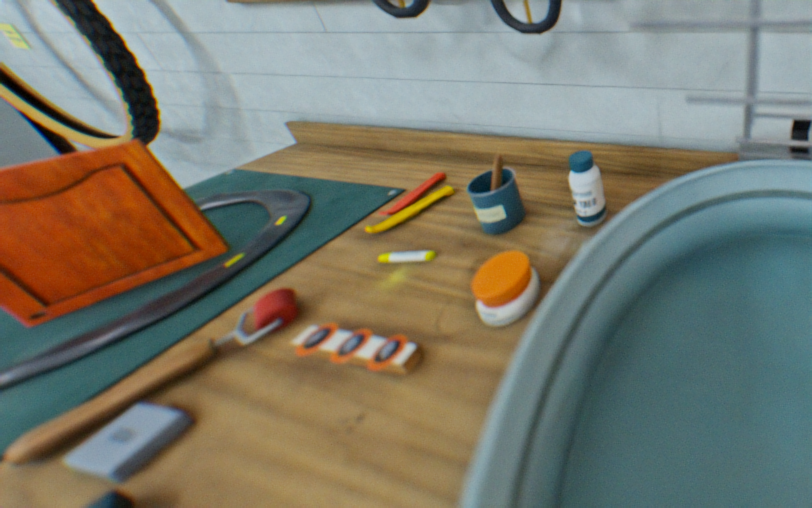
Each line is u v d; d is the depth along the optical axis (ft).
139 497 0.848
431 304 1.312
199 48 2.580
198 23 2.462
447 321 1.245
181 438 0.955
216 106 2.847
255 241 1.619
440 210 1.834
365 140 2.486
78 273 1.325
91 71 3.021
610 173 2.098
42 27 2.891
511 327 1.214
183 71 2.747
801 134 1.355
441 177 2.086
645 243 1.172
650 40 1.790
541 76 2.031
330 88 2.462
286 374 1.100
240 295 1.372
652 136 2.050
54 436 0.922
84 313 1.324
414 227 1.719
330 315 1.287
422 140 2.356
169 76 2.809
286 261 1.528
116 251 1.376
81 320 1.297
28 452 0.894
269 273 1.469
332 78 2.414
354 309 1.306
